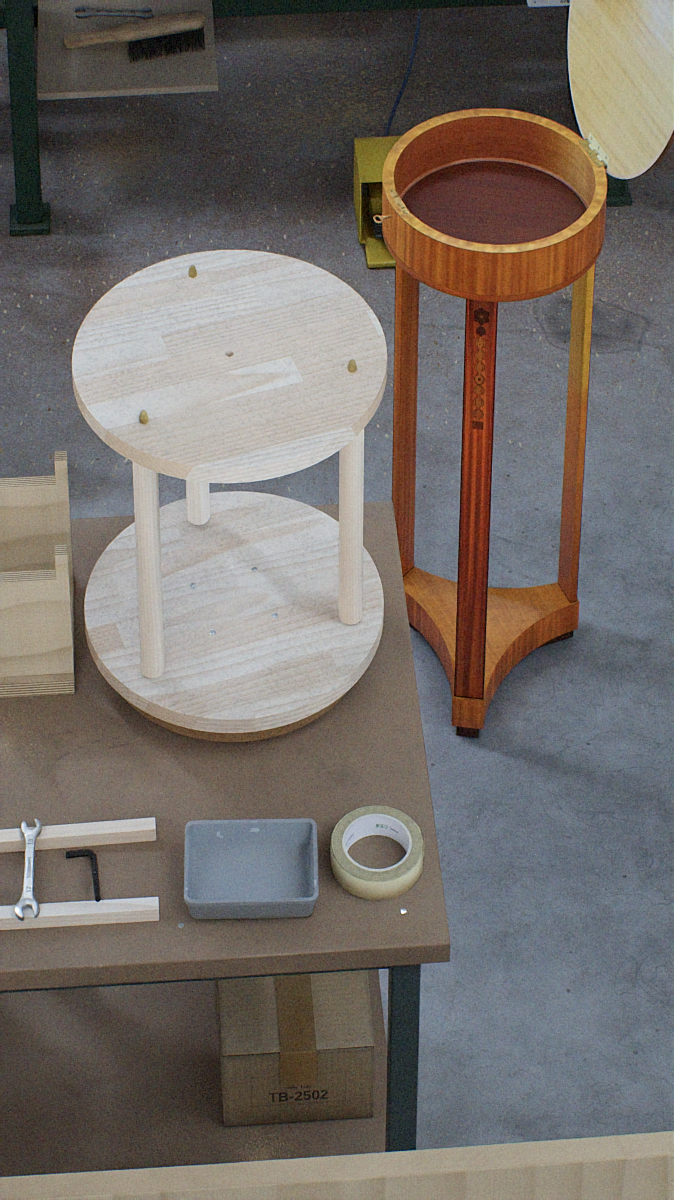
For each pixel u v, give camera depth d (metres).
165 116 5.933
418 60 6.089
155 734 3.544
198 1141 3.785
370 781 3.489
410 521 4.781
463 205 4.403
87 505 5.062
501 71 6.061
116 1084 3.852
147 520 3.413
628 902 4.410
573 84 4.443
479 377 4.311
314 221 5.671
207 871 3.380
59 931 3.316
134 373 3.423
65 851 3.405
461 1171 1.866
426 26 6.186
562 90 6.011
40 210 5.625
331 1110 3.800
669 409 5.261
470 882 4.439
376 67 6.069
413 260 4.267
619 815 4.540
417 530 5.019
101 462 5.145
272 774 3.497
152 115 5.936
